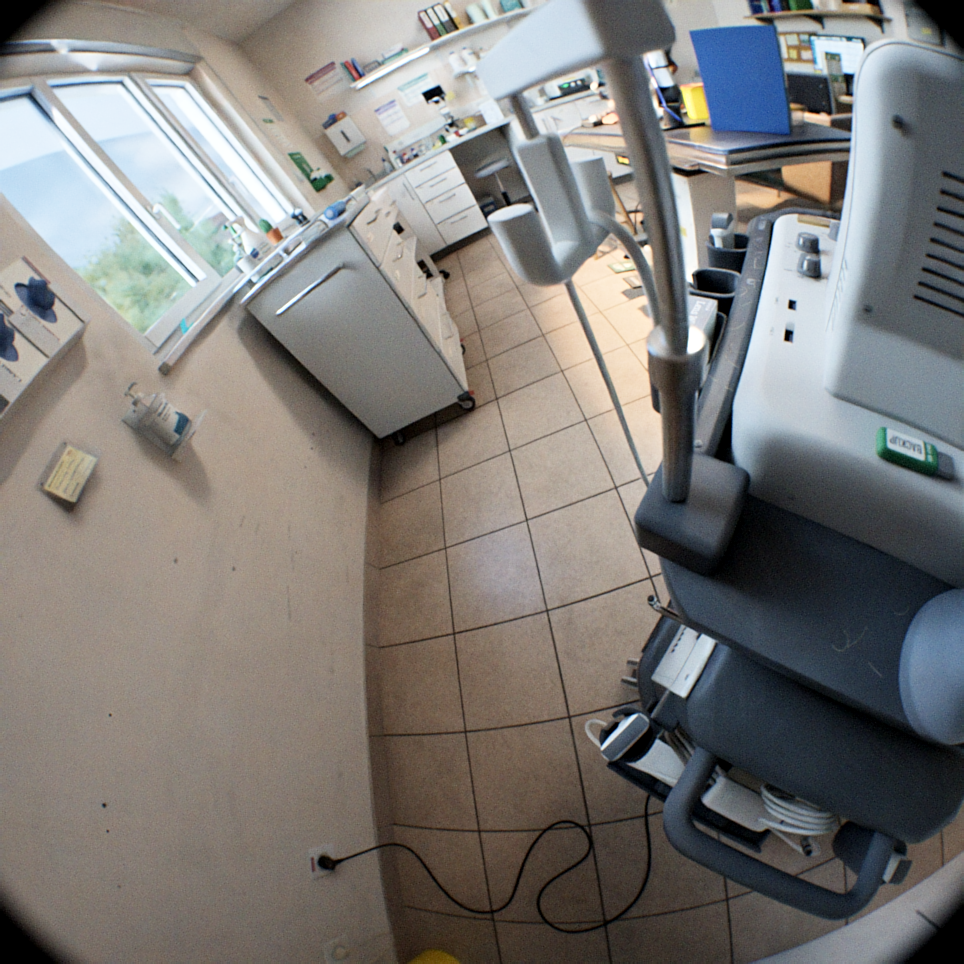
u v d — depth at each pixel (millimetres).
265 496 907
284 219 1515
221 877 294
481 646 961
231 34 921
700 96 617
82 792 194
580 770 669
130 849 198
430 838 681
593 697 759
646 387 1169
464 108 2040
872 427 117
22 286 258
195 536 654
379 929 449
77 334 404
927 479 89
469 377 1643
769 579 175
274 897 342
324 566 1032
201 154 916
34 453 327
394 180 2147
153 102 597
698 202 930
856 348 115
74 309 382
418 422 1632
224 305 921
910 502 99
